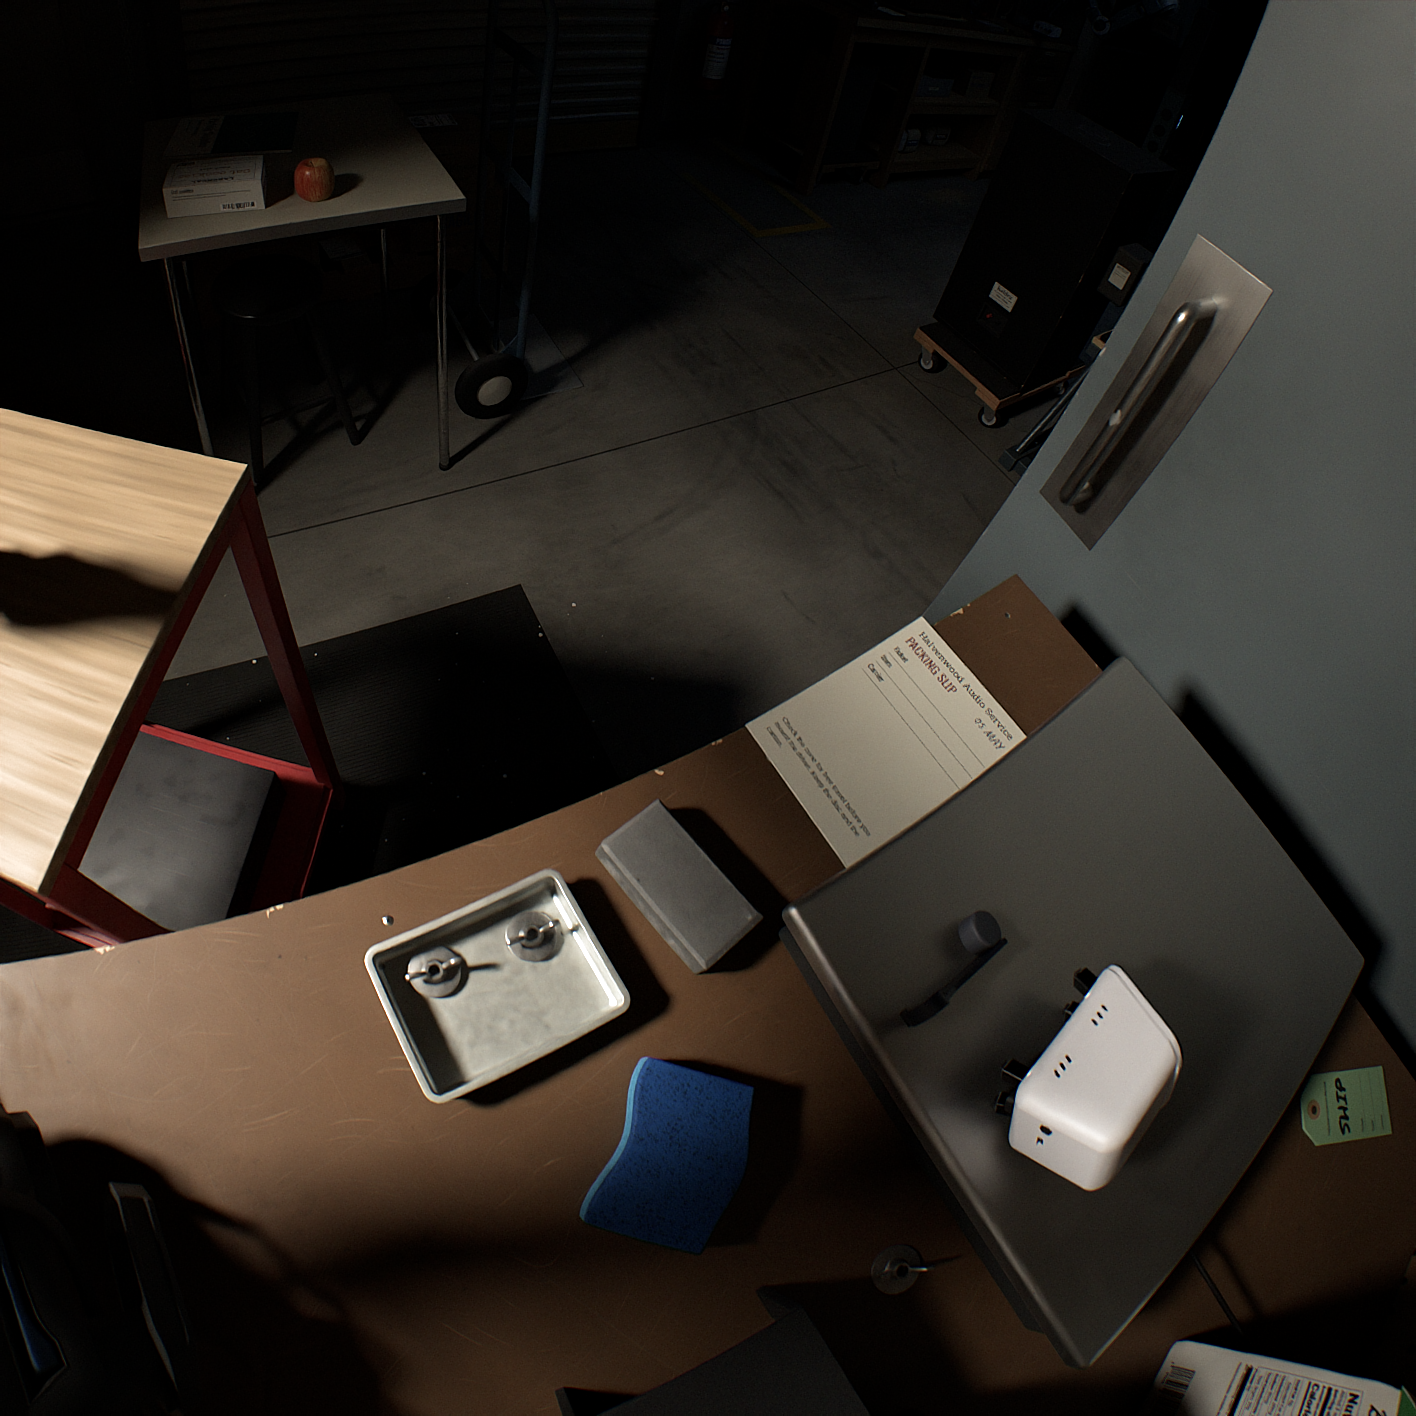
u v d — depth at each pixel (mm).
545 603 1604
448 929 383
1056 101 3732
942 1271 217
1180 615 590
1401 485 380
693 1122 287
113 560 564
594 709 1419
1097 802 390
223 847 917
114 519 596
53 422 671
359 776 1258
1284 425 484
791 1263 233
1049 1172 217
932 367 2365
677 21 3207
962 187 3756
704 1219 244
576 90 3255
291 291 1632
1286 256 469
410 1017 341
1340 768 407
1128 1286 155
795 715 514
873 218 3277
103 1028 301
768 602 1652
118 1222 211
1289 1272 152
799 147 3503
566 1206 264
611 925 395
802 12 3528
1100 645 684
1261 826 359
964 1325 187
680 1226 241
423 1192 264
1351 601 419
